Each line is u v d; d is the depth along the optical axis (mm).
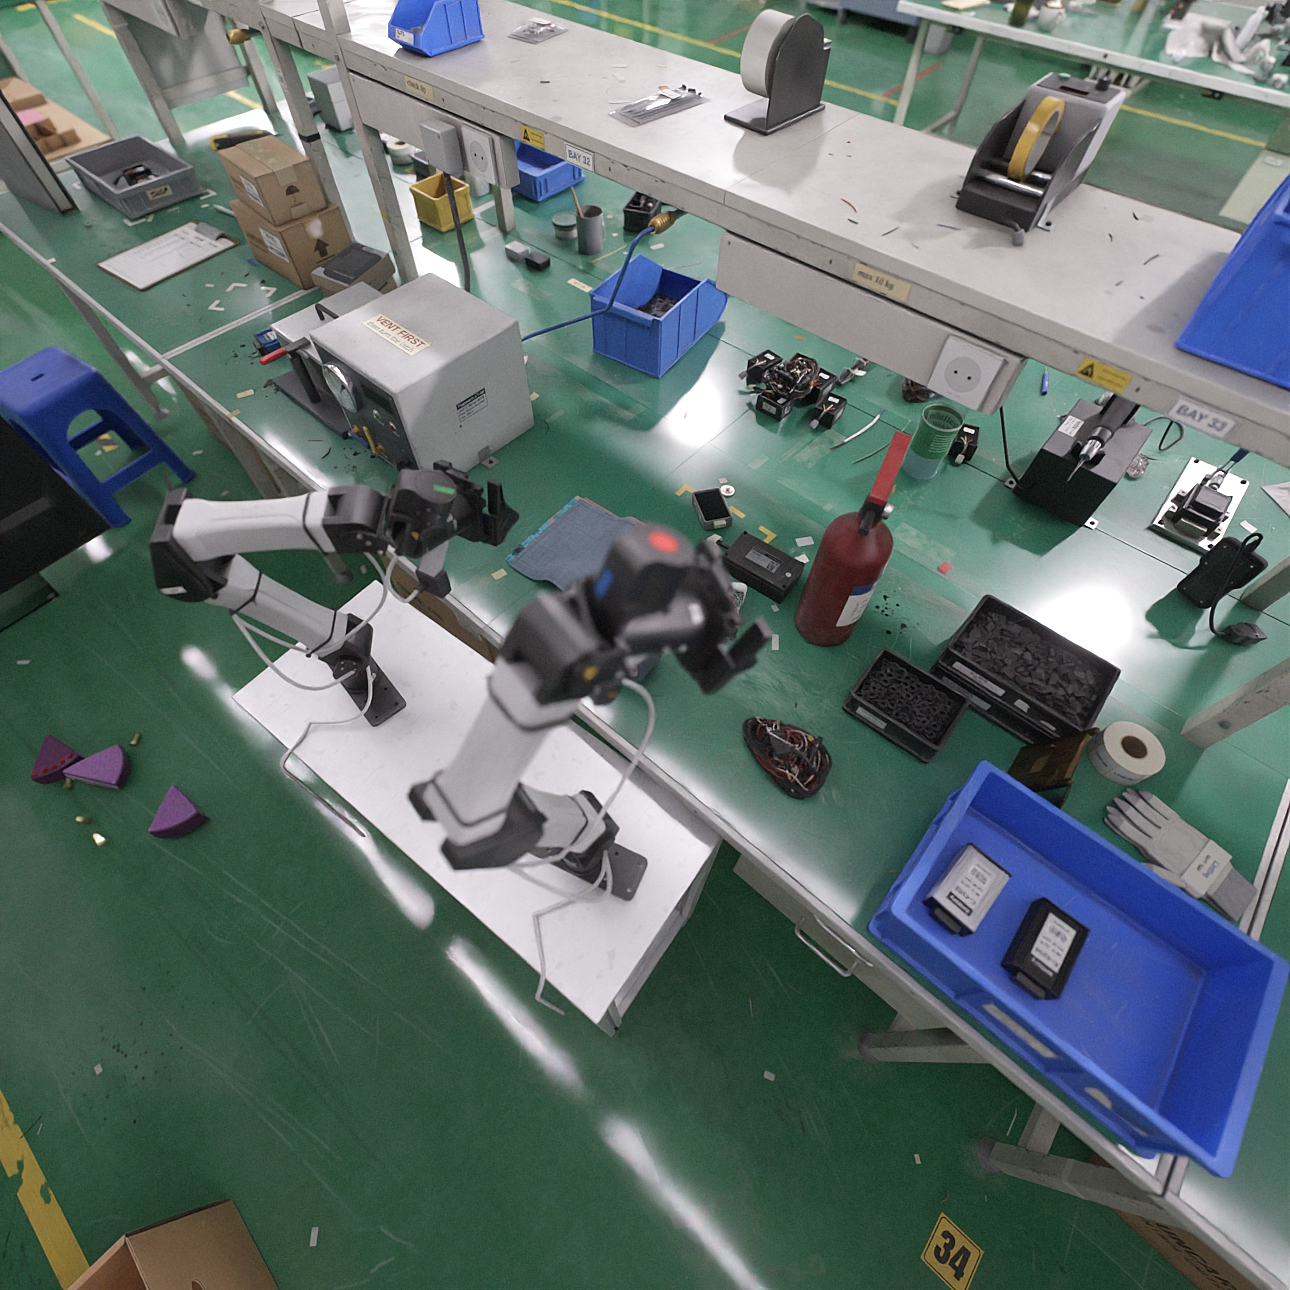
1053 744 979
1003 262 889
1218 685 1121
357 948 1609
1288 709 1098
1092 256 900
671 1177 1377
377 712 1129
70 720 1934
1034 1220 1346
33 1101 1436
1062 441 1269
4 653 2056
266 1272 1278
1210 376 756
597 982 916
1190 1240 1173
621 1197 1359
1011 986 859
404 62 1274
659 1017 1536
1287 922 914
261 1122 1420
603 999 905
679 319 1510
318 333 1223
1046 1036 733
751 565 1194
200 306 1706
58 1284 1278
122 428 2501
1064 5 2920
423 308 1272
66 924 1631
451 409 1251
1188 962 877
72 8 5478
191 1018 1524
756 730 1036
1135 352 779
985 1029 839
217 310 1697
